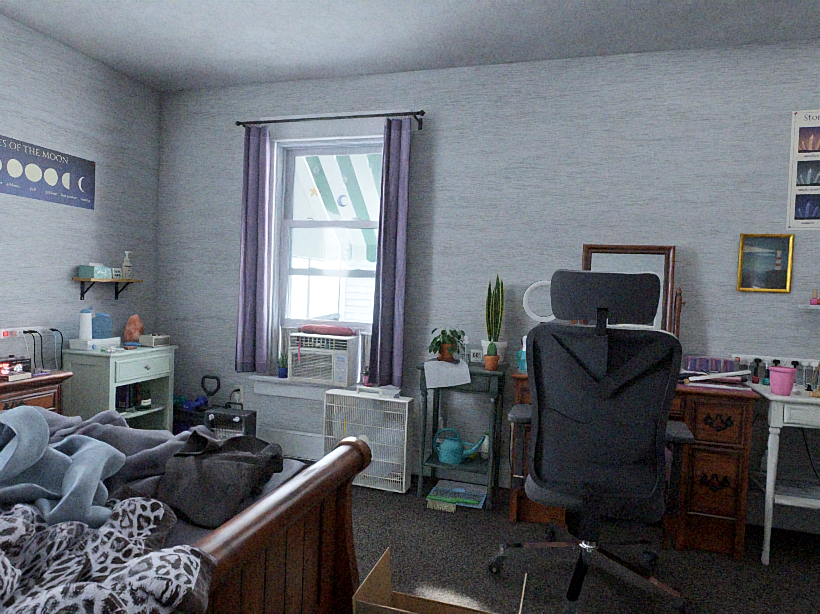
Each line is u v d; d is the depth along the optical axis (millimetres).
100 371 2983
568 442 1814
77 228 3206
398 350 3143
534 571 2208
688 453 2417
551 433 1837
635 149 2886
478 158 3136
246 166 3366
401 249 3111
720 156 2768
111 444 1401
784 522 2715
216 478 1221
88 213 3273
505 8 2472
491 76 3100
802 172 2664
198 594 795
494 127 3103
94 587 688
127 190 3548
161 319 3834
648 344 1672
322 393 3458
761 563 2353
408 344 3294
